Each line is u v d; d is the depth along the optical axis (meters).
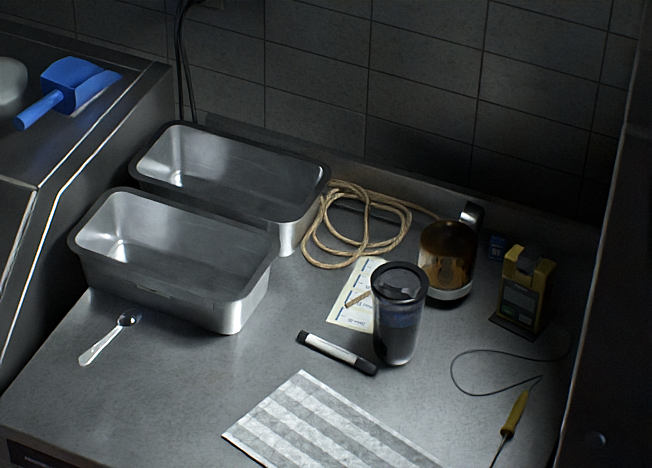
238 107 2.735
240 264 2.431
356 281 2.442
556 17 2.320
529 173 2.542
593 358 1.530
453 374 2.295
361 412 2.228
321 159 2.610
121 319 2.362
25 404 2.231
